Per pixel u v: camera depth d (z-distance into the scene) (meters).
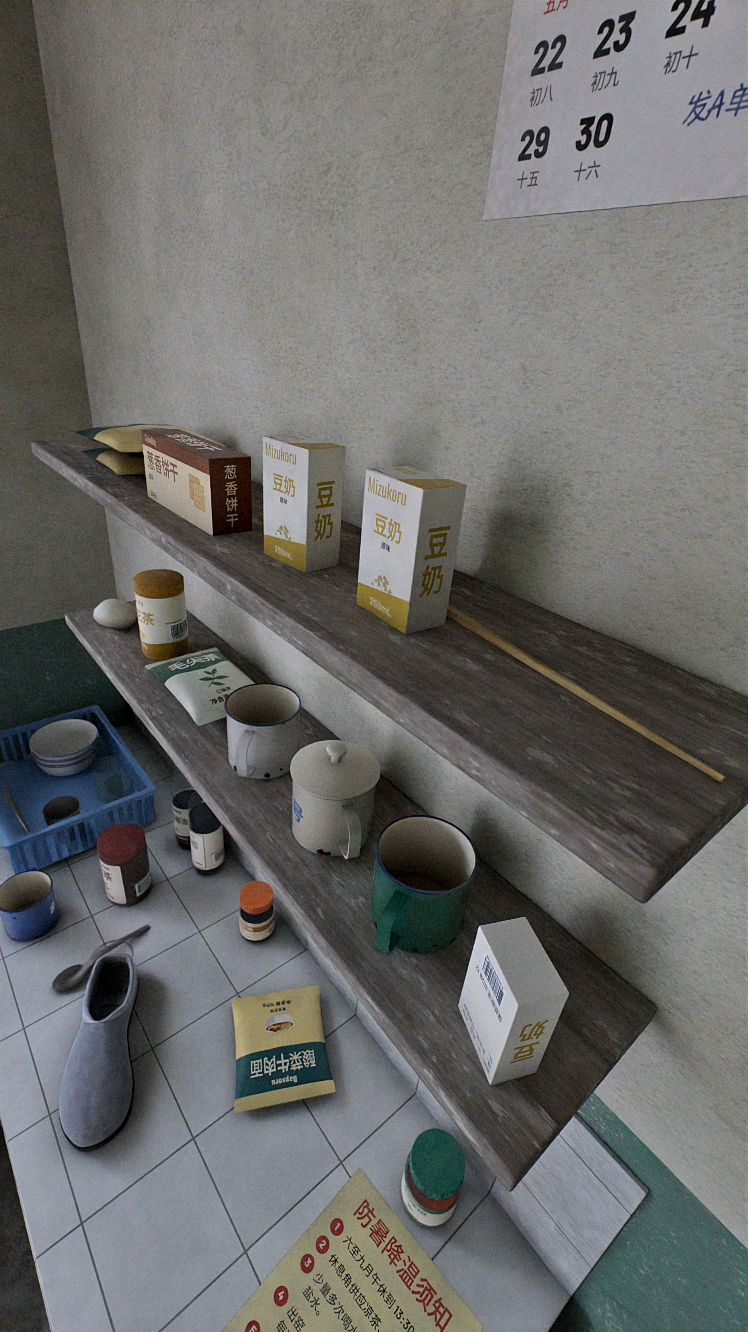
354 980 0.512
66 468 0.807
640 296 0.377
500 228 0.439
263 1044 0.920
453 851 0.572
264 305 0.691
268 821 0.666
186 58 0.684
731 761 0.322
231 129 0.654
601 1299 0.685
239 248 0.701
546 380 0.442
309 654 0.426
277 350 0.695
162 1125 0.843
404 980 0.514
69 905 1.141
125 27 0.769
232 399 0.804
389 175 0.505
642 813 0.280
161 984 1.020
